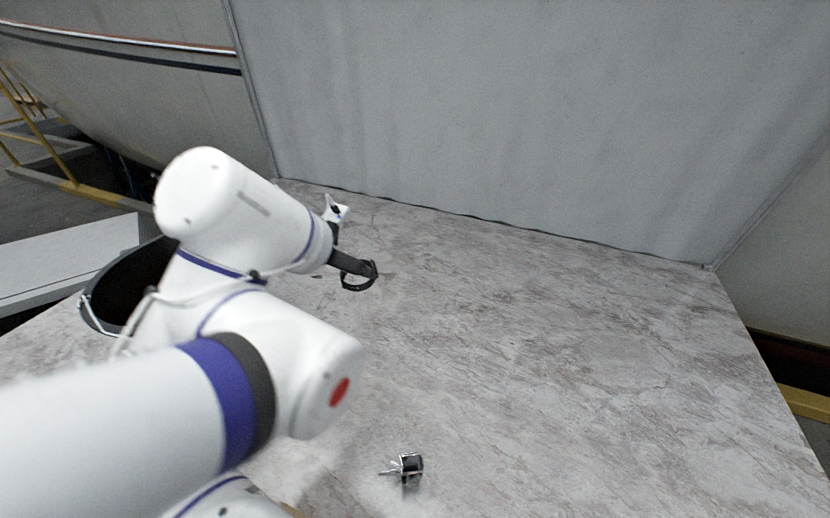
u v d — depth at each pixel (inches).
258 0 43.14
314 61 45.58
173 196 11.64
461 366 29.97
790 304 48.55
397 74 41.85
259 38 46.62
